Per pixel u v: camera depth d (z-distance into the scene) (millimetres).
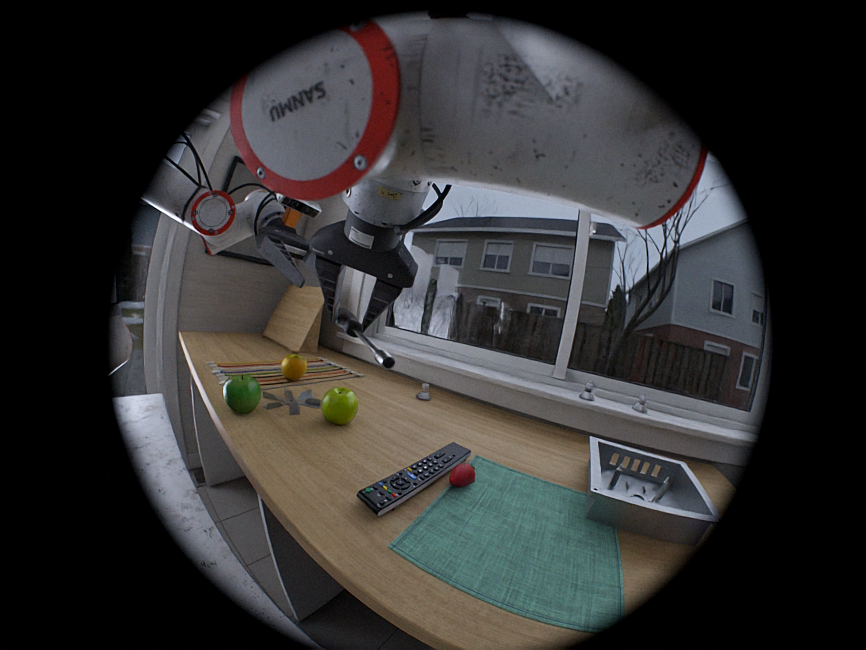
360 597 161
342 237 230
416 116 62
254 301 1218
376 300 317
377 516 262
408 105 58
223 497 872
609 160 58
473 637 121
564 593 164
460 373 803
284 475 285
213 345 768
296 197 83
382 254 244
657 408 615
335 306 323
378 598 152
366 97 53
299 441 378
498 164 74
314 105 55
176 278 789
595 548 227
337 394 463
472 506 310
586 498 342
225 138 755
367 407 598
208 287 962
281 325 1103
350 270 1137
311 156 70
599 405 598
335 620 508
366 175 78
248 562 604
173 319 814
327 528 222
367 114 58
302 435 399
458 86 52
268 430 379
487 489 355
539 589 174
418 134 68
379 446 431
